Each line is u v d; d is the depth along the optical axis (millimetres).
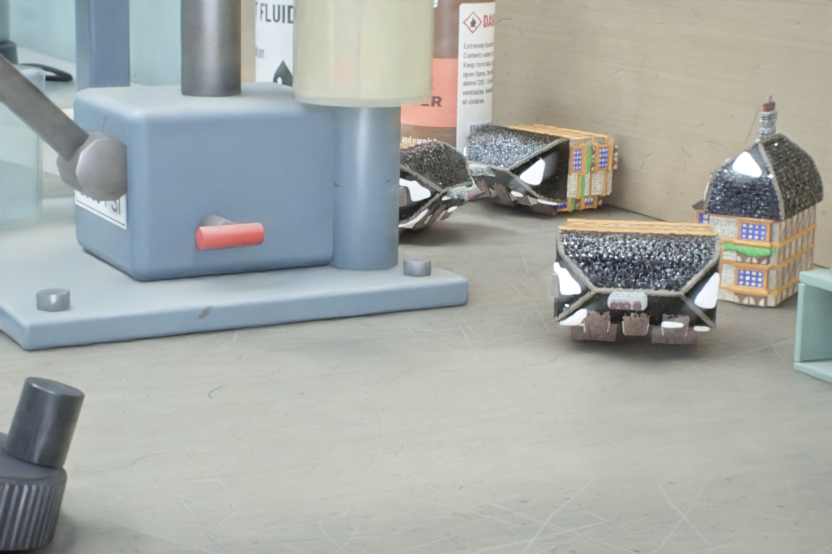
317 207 912
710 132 1097
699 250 813
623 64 1172
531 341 839
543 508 614
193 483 632
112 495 618
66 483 573
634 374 786
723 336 856
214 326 843
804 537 592
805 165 951
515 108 1295
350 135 903
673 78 1125
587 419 718
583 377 780
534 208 1172
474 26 1184
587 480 644
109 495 618
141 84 2025
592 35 1201
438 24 1178
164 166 868
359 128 902
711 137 1097
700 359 813
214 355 803
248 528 589
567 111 1235
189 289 868
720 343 843
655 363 805
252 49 1707
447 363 798
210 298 850
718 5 1080
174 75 1954
